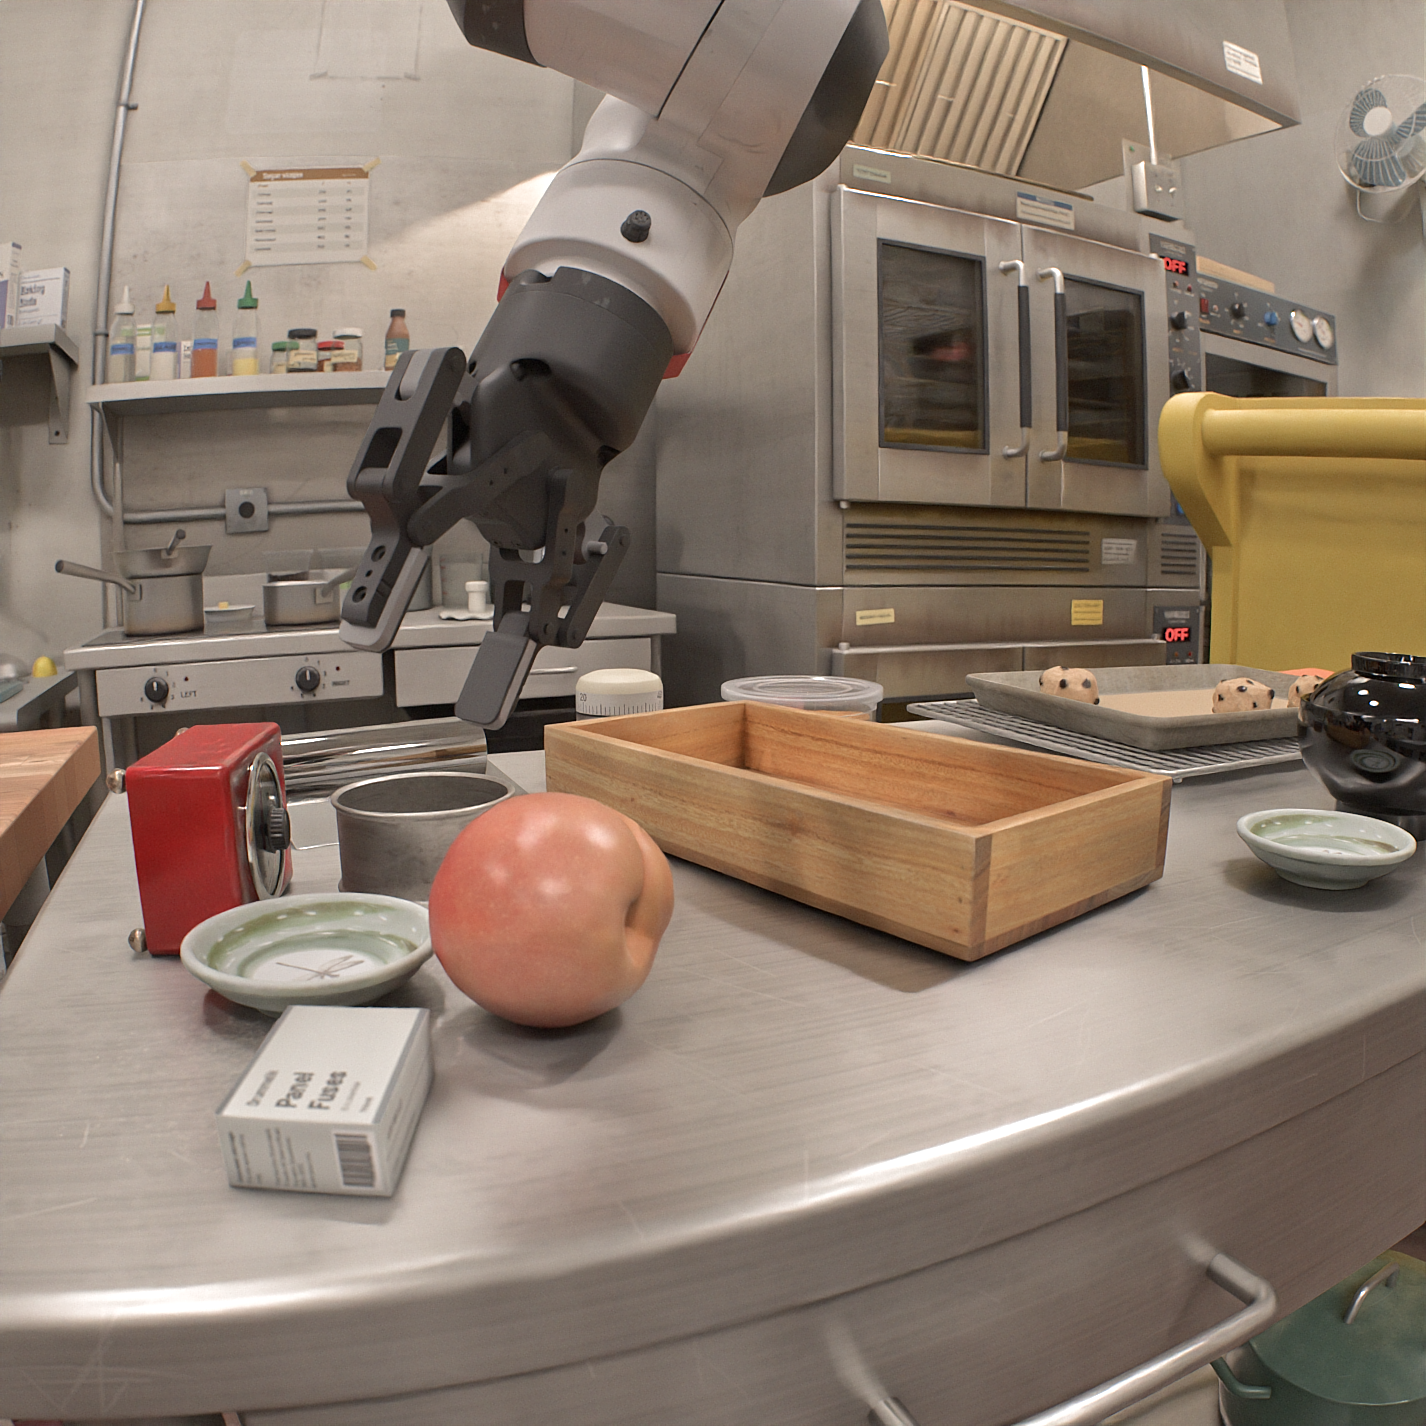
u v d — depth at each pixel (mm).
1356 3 2440
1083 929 442
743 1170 271
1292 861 469
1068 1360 335
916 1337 300
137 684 1818
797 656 1990
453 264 2504
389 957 388
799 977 400
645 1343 248
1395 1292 815
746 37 342
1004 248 1891
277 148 2270
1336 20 2536
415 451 355
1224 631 1625
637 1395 264
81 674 1791
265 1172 248
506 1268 231
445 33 2364
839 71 353
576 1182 264
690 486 2403
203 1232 227
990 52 2548
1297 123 1937
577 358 392
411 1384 225
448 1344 226
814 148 390
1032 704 816
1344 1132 381
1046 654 2073
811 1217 260
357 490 359
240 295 2314
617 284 402
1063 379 1914
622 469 2771
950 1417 316
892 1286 292
